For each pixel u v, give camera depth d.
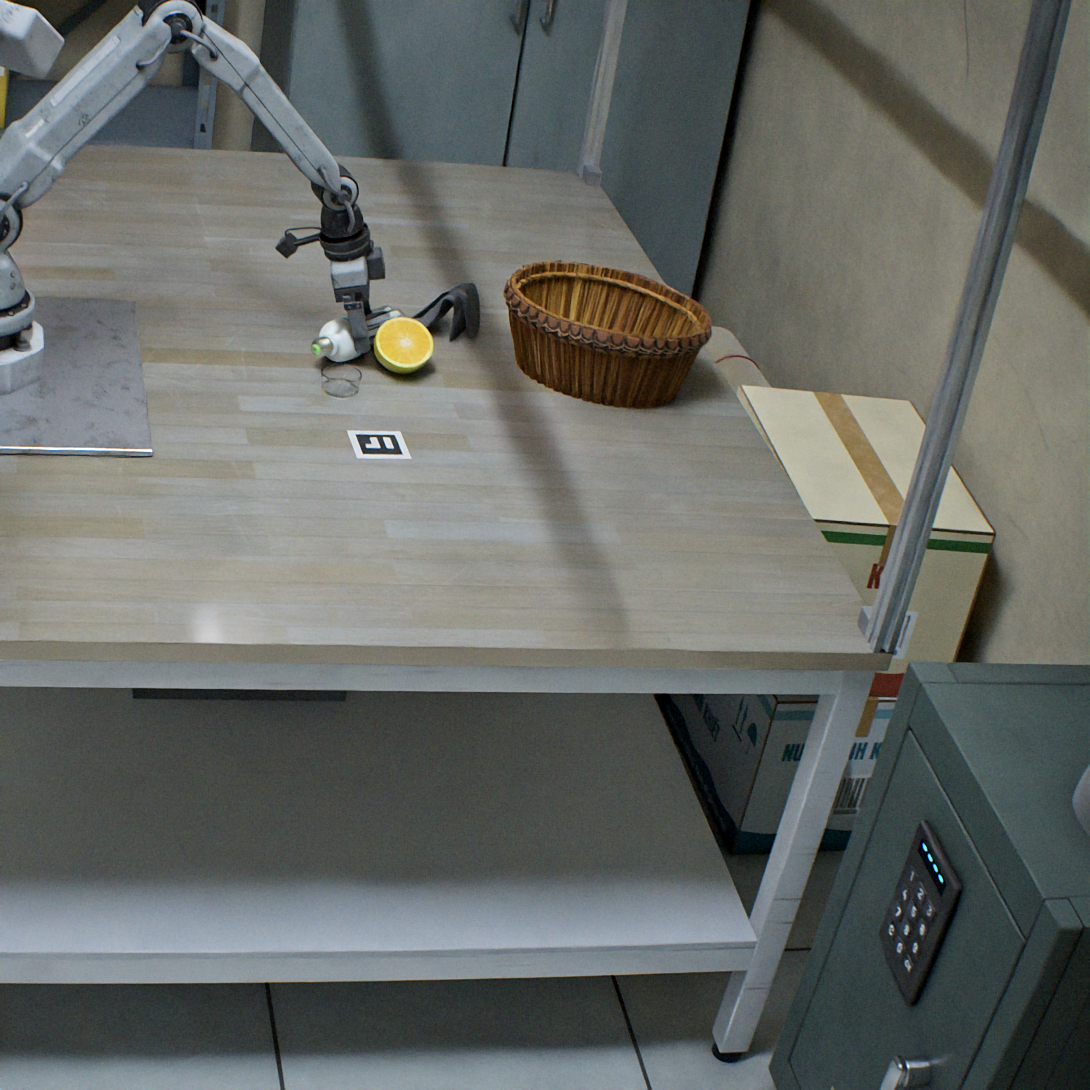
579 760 2.849
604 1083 2.650
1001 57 2.840
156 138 3.896
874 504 2.811
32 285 2.863
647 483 2.569
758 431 2.729
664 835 2.728
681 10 3.737
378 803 2.723
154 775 2.721
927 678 2.233
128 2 4.065
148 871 2.560
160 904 2.511
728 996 2.664
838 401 3.075
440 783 2.773
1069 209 2.662
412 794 2.746
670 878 2.654
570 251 3.178
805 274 3.638
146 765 2.737
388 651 2.208
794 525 2.523
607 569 2.383
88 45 4.110
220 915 2.507
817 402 3.063
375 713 2.891
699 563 2.419
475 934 2.526
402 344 2.719
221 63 2.433
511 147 3.873
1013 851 1.995
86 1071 2.574
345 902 2.551
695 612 2.326
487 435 2.627
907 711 2.259
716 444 2.682
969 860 2.093
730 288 4.029
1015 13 2.785
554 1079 2.648
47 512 2.356
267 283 2.947
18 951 2.414
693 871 2.670
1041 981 1.932
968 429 2.996
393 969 2.507
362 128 3.815
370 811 2.707
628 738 2.904
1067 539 2.691
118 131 3.910
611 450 2.632
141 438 2.503
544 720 2.919
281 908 2.529
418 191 3.319
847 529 2.767
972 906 2.081
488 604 2.292
